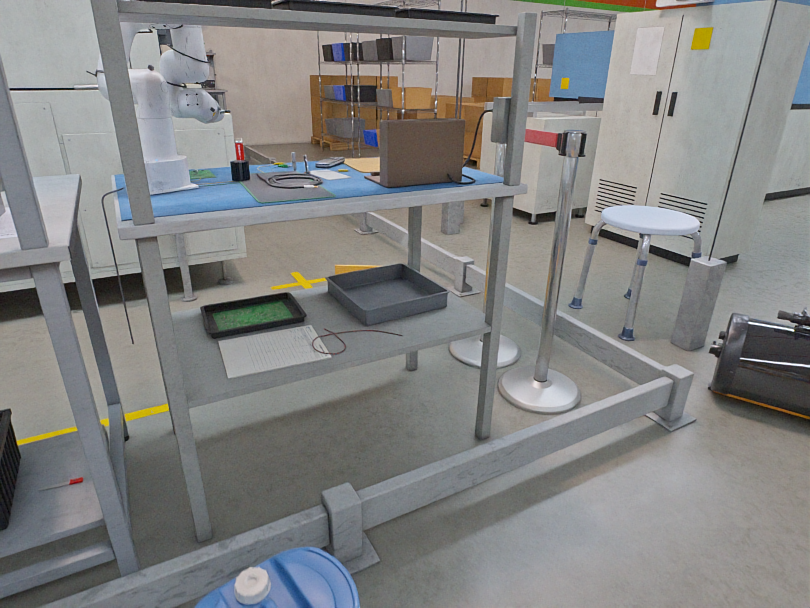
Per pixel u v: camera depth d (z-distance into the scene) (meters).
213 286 3.089
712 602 1.278
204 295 2.964
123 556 1.230
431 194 1.347
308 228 4.244
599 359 2.210
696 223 2.467
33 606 1.238
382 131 1.359
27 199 0.863
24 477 1.327
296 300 1.816
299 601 0.894
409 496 1.414
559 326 2.390
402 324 1.657
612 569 1.362
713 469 1.716
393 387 2.136
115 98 0.945
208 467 1.689
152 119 1.254
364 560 1.368
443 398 2.070
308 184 1.381
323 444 1.803
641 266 2.438
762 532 1.478
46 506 1.241
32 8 2.205
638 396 1.798
